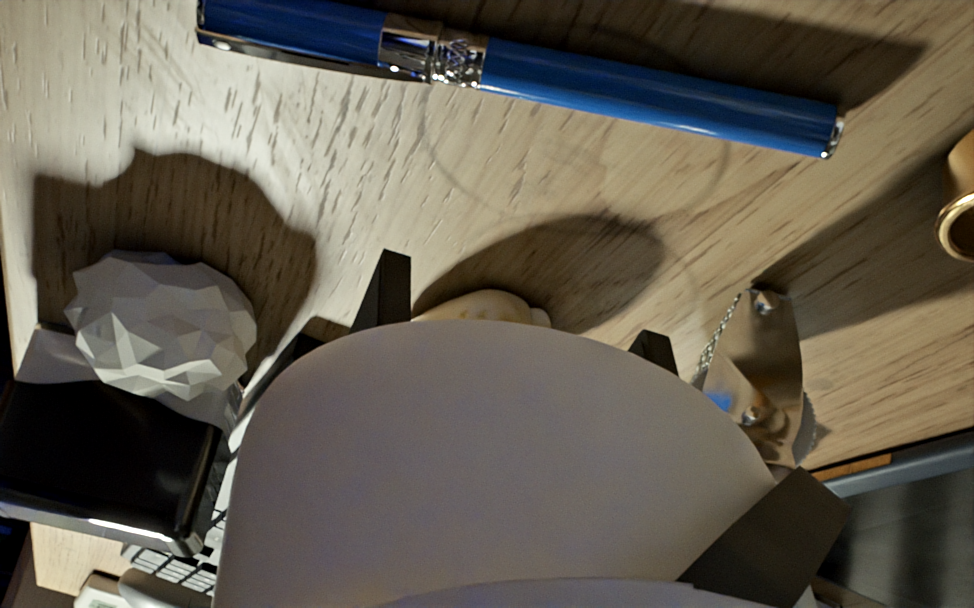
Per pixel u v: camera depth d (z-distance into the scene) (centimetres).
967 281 26.3
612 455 11.0
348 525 10.2
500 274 30.8
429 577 9.4
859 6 19.4
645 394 11.9
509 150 25.4
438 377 11.4
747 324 27.9
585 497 10.4
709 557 8.7
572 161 25.3
